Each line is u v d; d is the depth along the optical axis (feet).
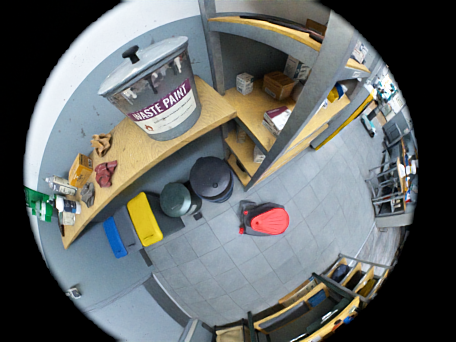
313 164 4.239
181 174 3.456
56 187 0.544
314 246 3.362
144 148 0.957
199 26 0.609
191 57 0.958
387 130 3.558
